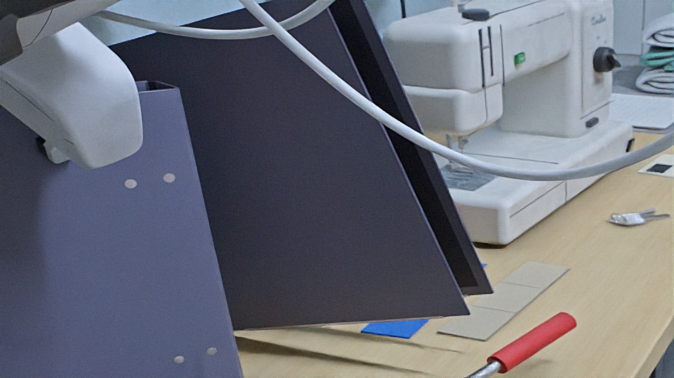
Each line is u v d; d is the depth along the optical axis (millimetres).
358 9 658
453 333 879
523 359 759
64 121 474
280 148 711
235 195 759
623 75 1833
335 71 648
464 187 1053
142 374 695
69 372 658
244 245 795
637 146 1409
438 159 1148
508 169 358
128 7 895
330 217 742
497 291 958
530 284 972
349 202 725
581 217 1148
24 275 604
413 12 1394
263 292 827
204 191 768
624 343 864
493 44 961
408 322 899
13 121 553
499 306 928
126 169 610
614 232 1104
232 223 782
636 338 873
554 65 1157
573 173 337
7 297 604
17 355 628
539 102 1200
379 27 1318
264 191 746
